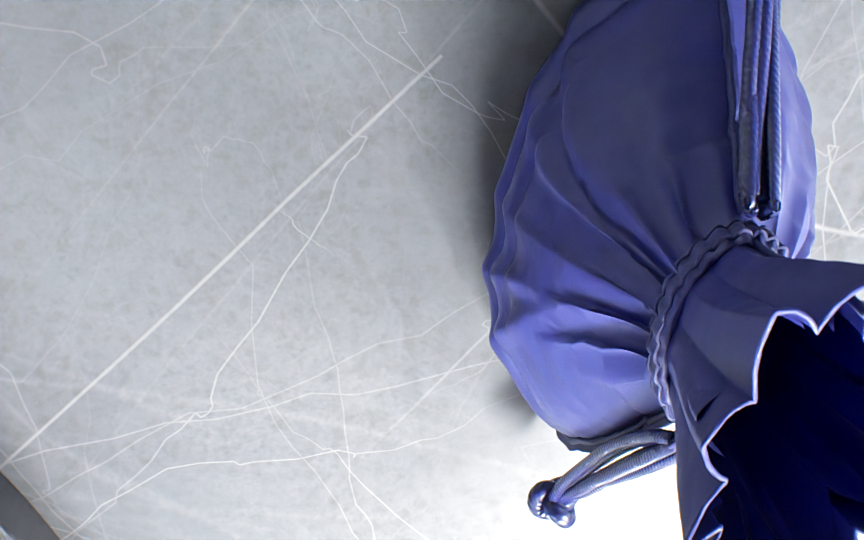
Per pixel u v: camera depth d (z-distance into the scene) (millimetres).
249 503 248
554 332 194
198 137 220
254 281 230
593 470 215
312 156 223
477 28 217
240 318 233
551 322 193
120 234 225
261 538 251
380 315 235
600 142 184
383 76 218
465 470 249
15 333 231
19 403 236
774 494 158
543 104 200
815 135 228
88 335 232
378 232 229
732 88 180
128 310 231
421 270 232
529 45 218
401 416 243
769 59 170
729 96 179
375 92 219
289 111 219
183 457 243
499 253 214
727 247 163
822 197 233
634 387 185
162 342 234
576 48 196
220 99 218
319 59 216
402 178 225
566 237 187
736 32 188
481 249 232
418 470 248
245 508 248
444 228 230
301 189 225
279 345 236
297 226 227
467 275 233
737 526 152
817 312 134
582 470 216
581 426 212
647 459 185
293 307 233
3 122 216
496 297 217
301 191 225
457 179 226
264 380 238
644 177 179
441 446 246
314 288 232
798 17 220
